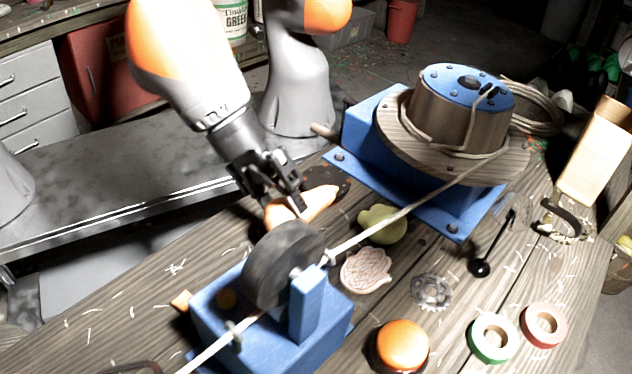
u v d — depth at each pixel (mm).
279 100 1068
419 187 726
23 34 1307
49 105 1551
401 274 609
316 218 685
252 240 639
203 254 611
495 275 615
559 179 780
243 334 403
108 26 1590
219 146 516
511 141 699
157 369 456
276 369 377
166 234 1330
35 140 1576
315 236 349
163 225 1359
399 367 462
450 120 621
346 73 2880
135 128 1100
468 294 586
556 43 4210
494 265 631
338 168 727
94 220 841
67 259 1209
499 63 3387
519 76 3220
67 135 1700
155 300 542
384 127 692
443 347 518
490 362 489
